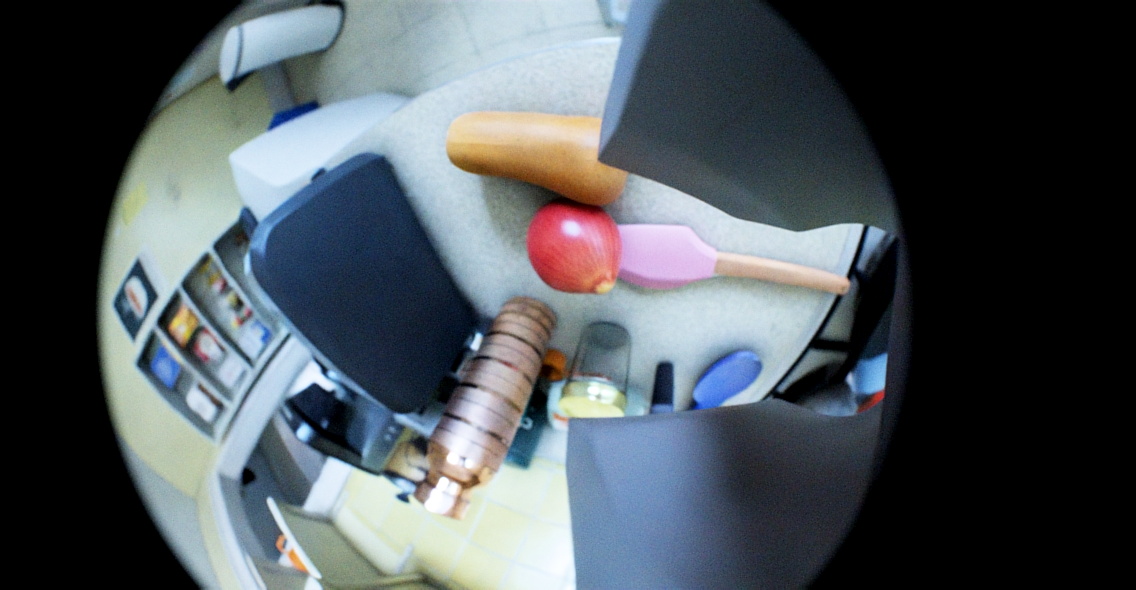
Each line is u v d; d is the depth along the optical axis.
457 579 0.319
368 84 0.849
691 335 0.235
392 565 0.348
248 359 1.081
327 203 0.163
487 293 0.324
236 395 0.872
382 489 0.503
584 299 0.267
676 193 0.147
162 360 0.386
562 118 0.119
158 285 0.404
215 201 0.724
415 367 0.265
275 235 0.130
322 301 0.173
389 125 0.187
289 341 1.187
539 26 0.507
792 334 0.158
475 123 0.134
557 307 0.293
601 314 0.272
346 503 0.478
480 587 0.301
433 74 0.773
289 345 1.151
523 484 0.459
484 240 0.261
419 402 0.272
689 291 0.201
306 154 0.473
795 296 0.134
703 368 0.260
